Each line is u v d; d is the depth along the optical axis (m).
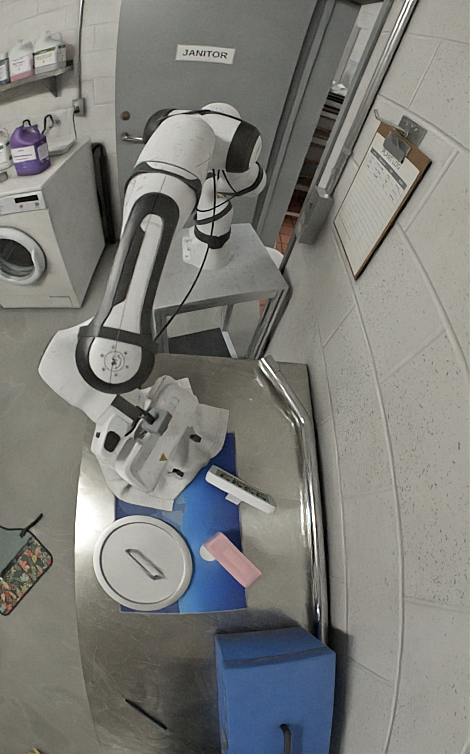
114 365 0.316
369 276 0.564
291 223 2.711
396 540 0.415
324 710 0.315
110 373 0.318
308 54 0.867
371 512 0.502
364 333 0.585
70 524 1.271
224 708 0.328
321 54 0.857
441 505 0.336
